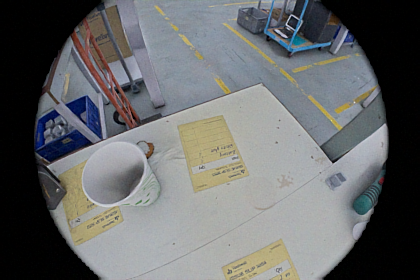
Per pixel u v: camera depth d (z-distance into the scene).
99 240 0.219
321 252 0.217
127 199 0.153
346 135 0.255
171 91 1.638
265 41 2.242
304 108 1.572
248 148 0.310
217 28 2.406
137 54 1.019
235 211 0.251
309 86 1.754
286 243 0.227
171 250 0.220
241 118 0.347
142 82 1.663
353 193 0.266
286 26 2.077
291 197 0.264
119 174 0.227
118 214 0.241
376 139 0.331
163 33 2.297
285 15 2.380
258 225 0.241
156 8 2.908
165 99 1.578
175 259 0.214
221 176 0.280
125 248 0.217
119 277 0.195
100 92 1.385
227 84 1.712
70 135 1.124
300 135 0.329
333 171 0.289
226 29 2.396
